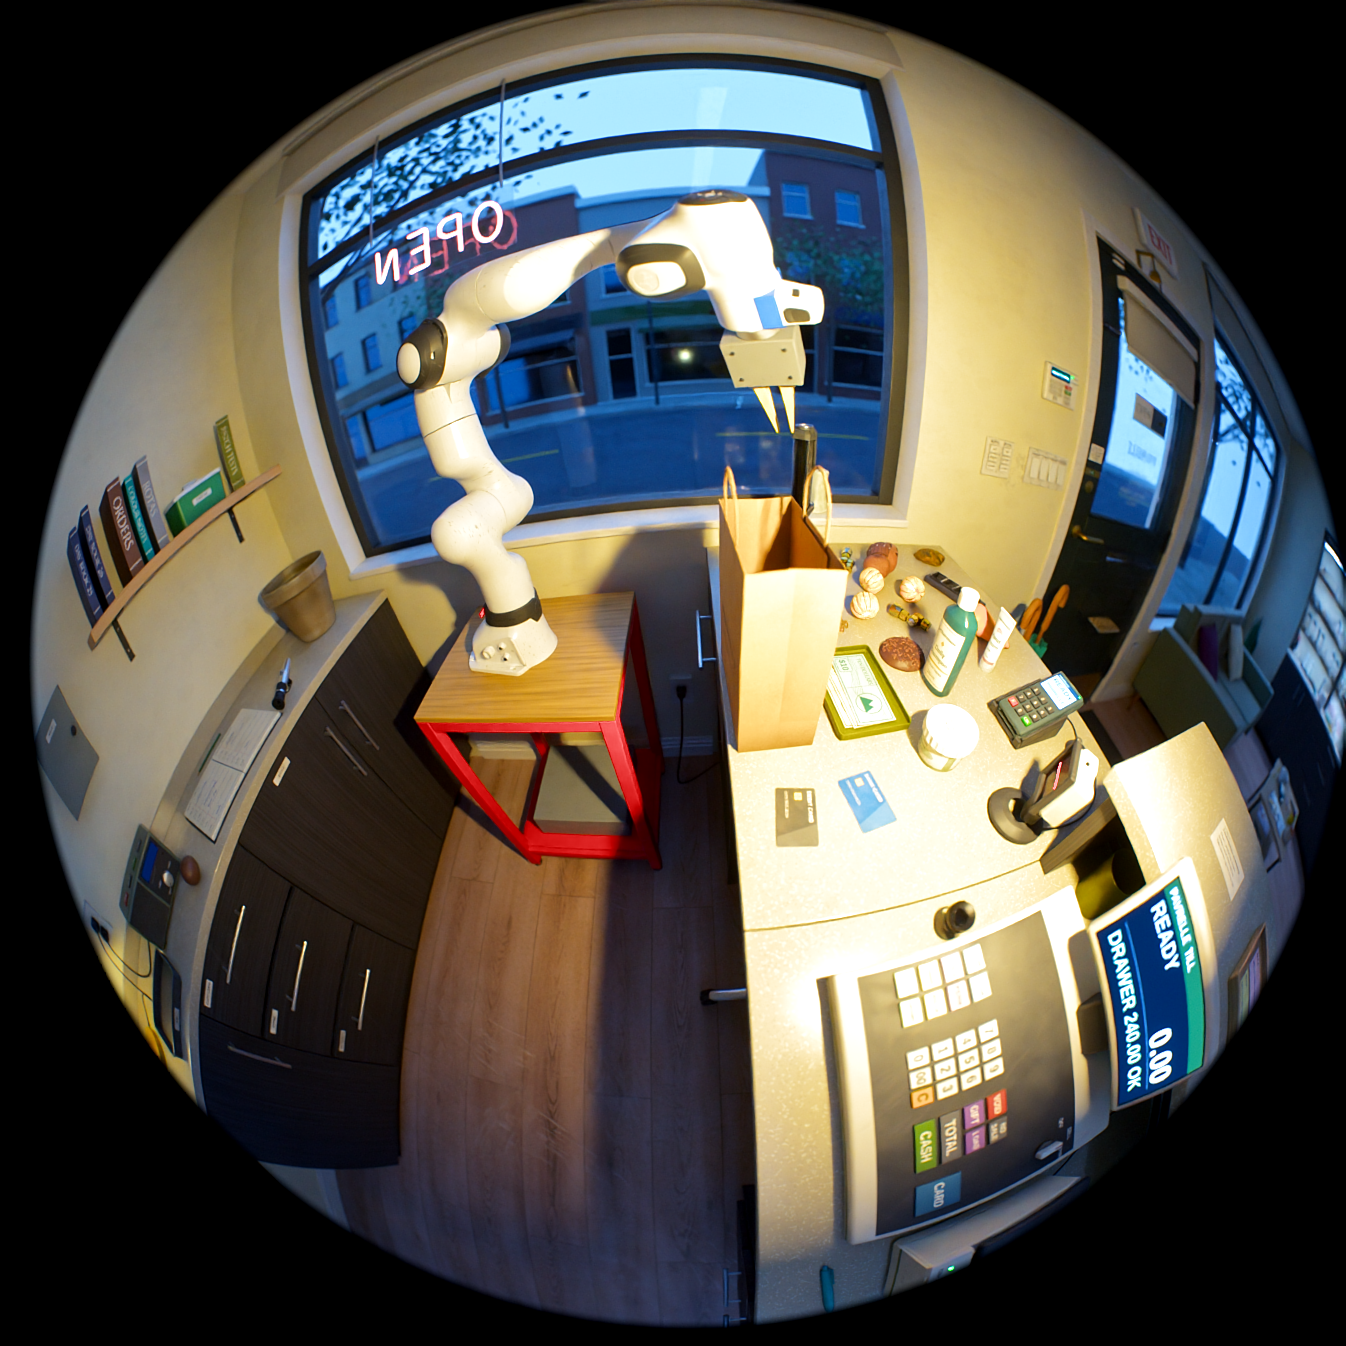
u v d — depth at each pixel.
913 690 0.638
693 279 0.315
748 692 0.499
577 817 1.200
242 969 0.295
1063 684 0.515
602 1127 0.625
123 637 0.262
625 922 1.162
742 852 0.465
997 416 0.781
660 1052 0.832
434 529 0.610
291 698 0.715
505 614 0.797
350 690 0.916
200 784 0.469
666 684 1.412
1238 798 0.144
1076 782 0.316
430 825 1.224
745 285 0.318
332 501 0.925
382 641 1.075
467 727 0.795
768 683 0.496
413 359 0.404
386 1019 0.675
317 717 0.774
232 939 0.310
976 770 0.507
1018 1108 0.120
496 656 0.869
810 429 0.672
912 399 0.836
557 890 1.245
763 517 0.571
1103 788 0.425
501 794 1.545
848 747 0.567
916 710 0.606
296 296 0.452
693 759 1.646
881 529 1.038
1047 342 0.591
